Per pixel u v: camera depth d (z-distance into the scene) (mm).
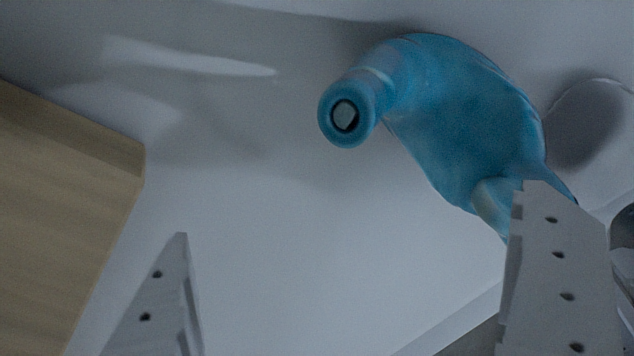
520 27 171
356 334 232
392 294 223
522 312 80
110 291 193
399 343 242
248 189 182
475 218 211
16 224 148
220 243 191
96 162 145
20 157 138
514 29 171
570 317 79
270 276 204
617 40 181
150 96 158
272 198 186
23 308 164
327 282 212
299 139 176
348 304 221
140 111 160
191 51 154
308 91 168
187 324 89
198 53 155
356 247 206
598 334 76
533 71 181
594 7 173
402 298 226
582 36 178
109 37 147
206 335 214
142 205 177
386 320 231
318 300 216
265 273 203
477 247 219
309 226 196
